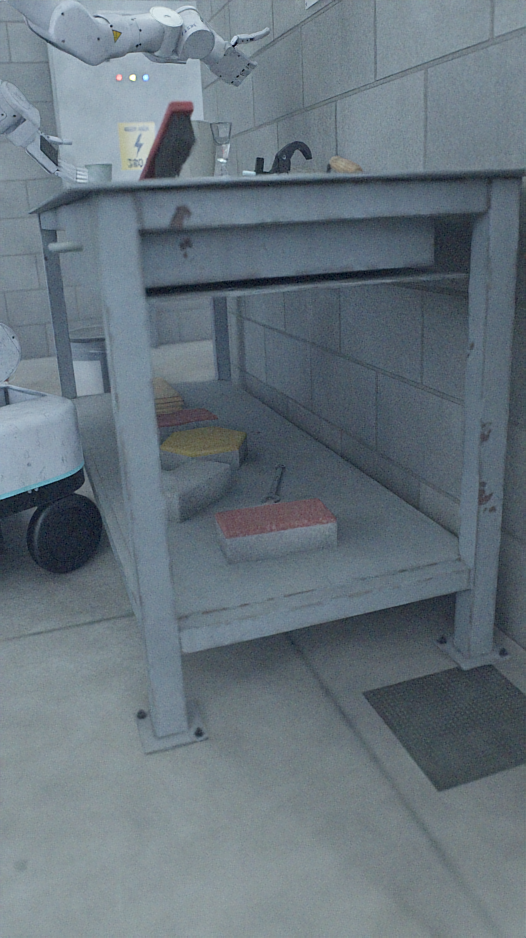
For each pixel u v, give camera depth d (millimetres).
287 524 1269
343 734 1109
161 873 883
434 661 1275
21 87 3855
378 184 963
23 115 1645
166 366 3877
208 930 806
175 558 1296
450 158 1277
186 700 1207
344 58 1588
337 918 813
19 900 852
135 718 1160
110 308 898
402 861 882
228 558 1260
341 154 1678
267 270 1024
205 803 990
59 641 1395
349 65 1572
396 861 883
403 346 1545
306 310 2031
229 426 2072
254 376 2586
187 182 853
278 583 1191
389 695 1188
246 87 2213
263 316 2392
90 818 972
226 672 1277
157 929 810
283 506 1341
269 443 1904
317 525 1282
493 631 1353
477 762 1032
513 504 1261
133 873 885
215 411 2235
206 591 1178
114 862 902
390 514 1432
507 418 1139
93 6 3620
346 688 1217
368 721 1135
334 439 1980
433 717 1130
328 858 893
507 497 1274
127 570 1269
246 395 2408
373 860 886
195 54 1696
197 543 1350
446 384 1408
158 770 1055
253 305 2475
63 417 1562
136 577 1031
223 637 1100
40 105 3911
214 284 1122
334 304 1846
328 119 1713
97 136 3816
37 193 4043
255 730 1128
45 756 1092
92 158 3842
